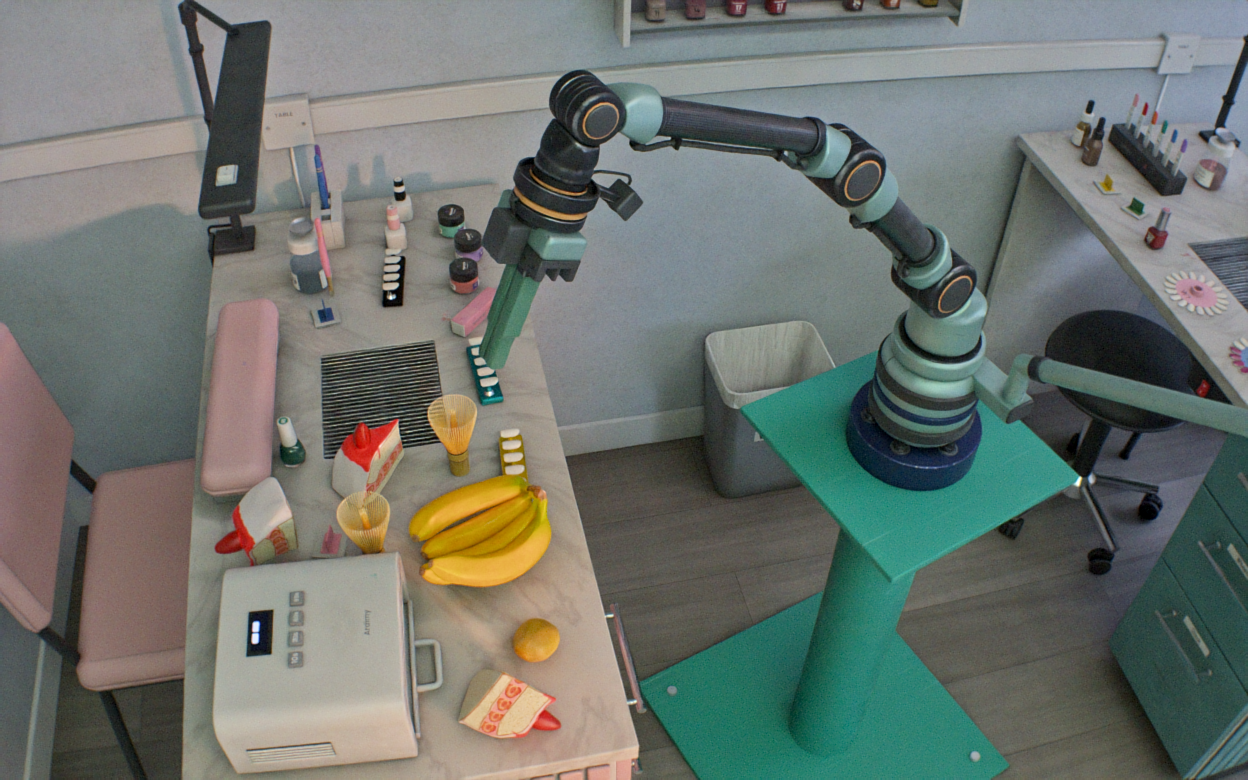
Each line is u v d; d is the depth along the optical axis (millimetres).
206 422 1390
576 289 2166
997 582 2246
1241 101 2230
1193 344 1681
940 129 2102
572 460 2467
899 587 1574
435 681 1200
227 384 1429
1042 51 1997
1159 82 2142
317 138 1801
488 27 1741
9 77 1574
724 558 2280
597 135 818
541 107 1843
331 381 1624
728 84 1898
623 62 1845
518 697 1113
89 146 1671
